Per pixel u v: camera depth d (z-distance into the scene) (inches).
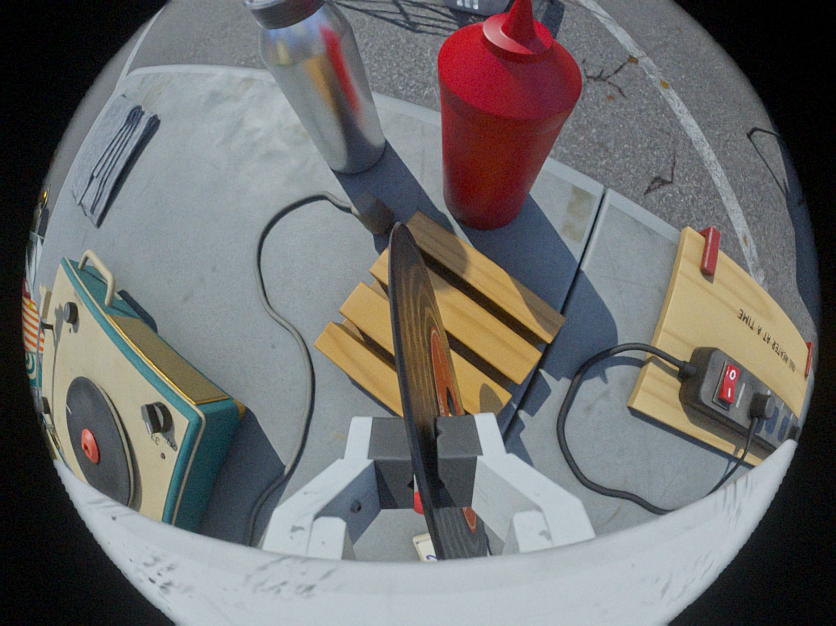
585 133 43.99
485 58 5.87
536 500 2.36
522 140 7.21
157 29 56.79
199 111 15.22
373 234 13.76
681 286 12.23
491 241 13.46
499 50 5.55
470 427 3.28
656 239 13.08
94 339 10.30
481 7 45.27
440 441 3.12
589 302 13.00
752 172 41.78
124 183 15.16
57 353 10.48
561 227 13.37
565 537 2.00
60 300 10.74
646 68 44.92
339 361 11.49
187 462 9.85
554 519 2.16
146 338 12.03
